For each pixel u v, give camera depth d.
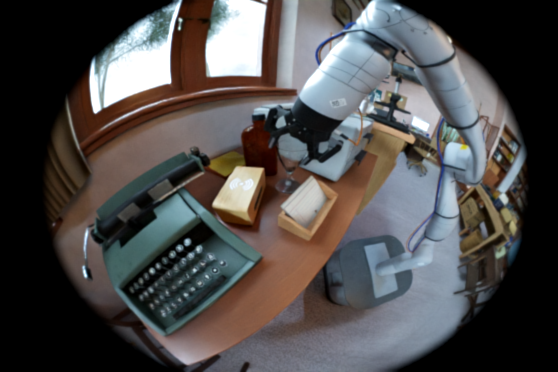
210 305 0.122
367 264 0.534
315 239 0.261
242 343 0.274
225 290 0.145
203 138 0.429
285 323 0.444
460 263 0.450
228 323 0.109
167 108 0.242
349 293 0.419
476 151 0.059
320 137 0.201
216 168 0.428
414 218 1.076
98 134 0.093
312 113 0.145
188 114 0.326
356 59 0.065
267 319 0.127
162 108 0.230
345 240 0.943
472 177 0.091
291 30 0.283
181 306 0.103
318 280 0.700
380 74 0.073
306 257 0.230
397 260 0.381
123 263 0.087
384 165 0.676
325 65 0.090
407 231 0.959
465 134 0.063
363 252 0.593
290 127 0.200
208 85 0.374
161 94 0.263
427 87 0.063
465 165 0.102
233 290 0.167
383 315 0.389
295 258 0.228
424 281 0.508
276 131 0.229
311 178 0.320
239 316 0.126
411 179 1.677
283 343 0.304
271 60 0.468
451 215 0.166
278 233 0.271
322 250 0.241
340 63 0.077
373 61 0.060
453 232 0.817
